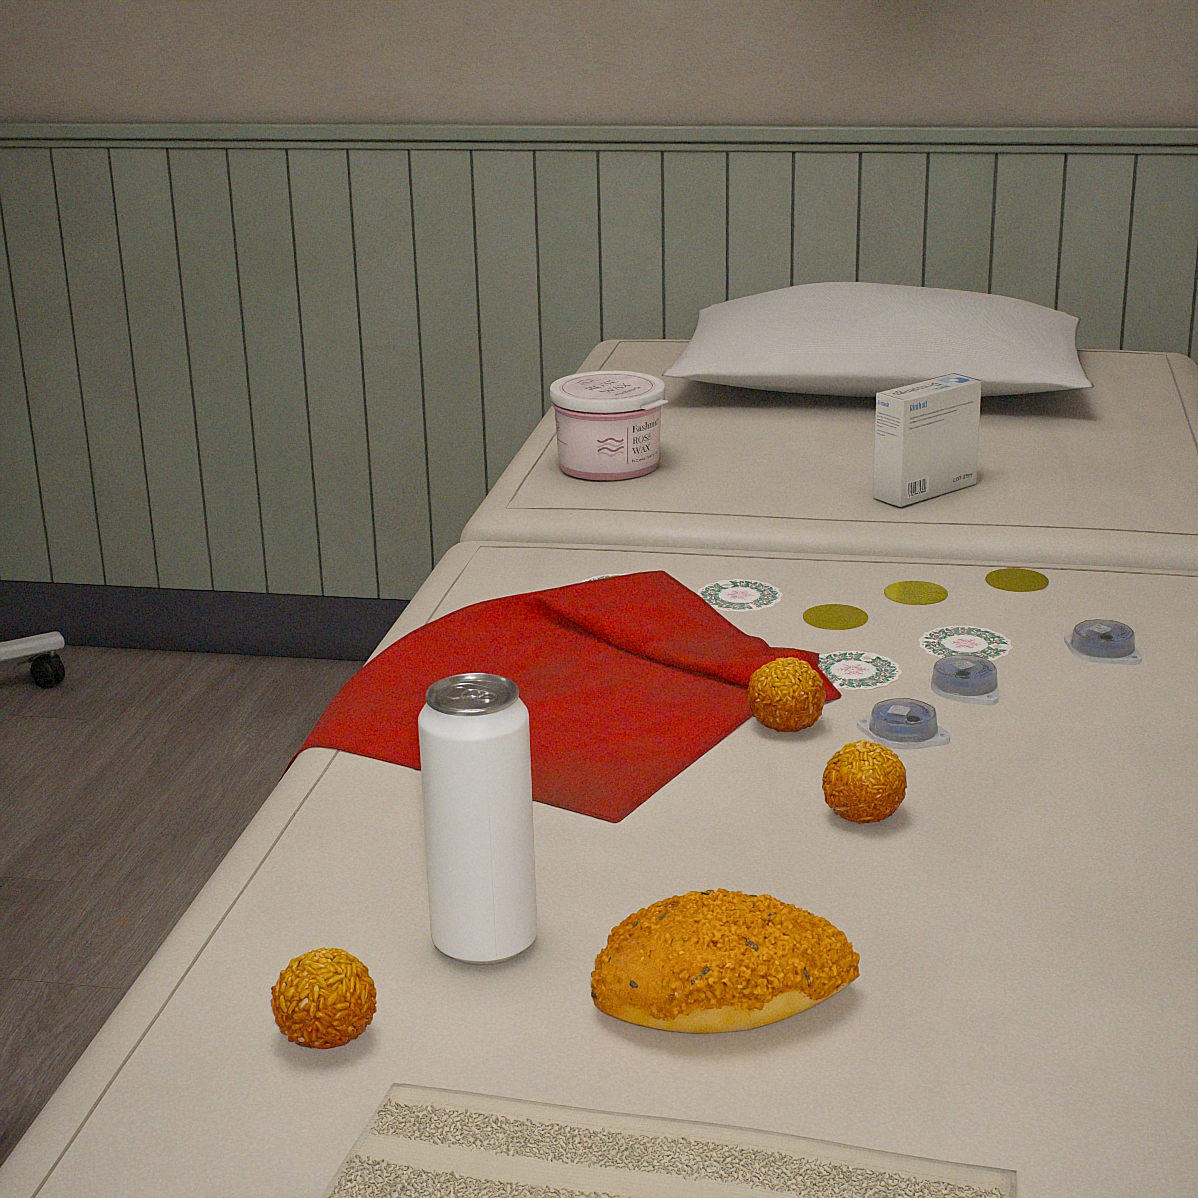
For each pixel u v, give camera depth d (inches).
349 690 56.05
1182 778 49.35
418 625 60.21
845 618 59.47
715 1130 35.93
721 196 112.13
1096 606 60.10
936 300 81.18
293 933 43.50
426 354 119.01
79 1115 37.68
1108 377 83.87
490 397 119.31
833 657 56.76
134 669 127.61
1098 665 55.90
